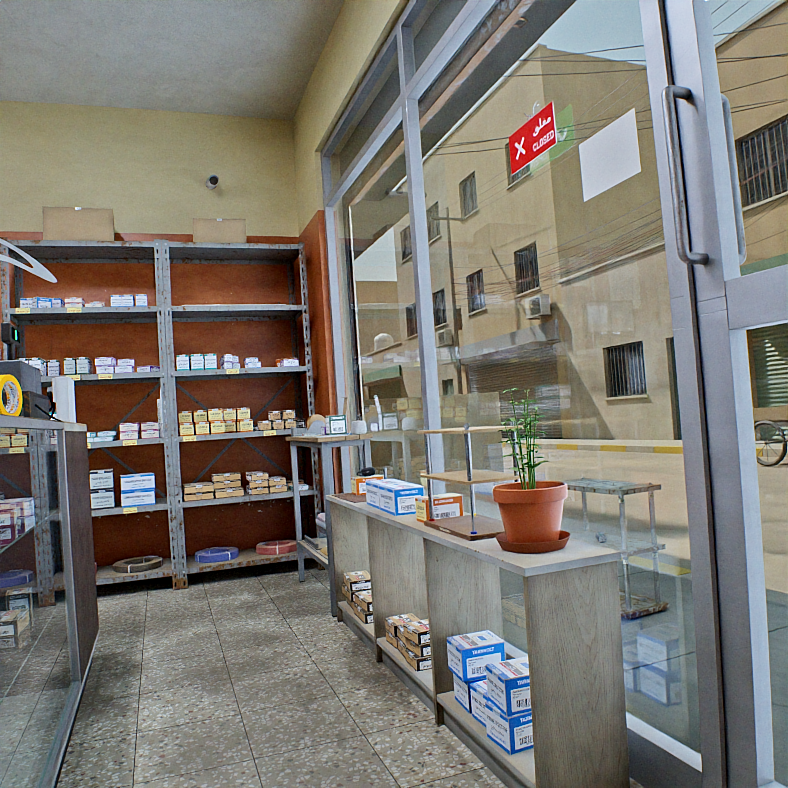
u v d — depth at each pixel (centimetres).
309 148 389.2
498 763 149.0
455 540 161.6
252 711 194.8
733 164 122.0
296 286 426.5
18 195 372.7
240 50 344.5
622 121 140.1
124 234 391.9
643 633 238.0
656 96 127.2
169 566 364.6
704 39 117.6
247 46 341.3
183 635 273.0
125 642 267.2
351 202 370.6
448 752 163.3
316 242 383.8
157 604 325.5
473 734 156.9
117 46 330.4
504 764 146.2
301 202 416.5
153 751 172.2
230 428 385.2
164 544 390.0
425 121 273.3
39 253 363.6
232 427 385.6
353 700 198.7
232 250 390.1
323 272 376.2
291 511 417.1
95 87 368.6
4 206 369.9
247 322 414.4
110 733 184.0
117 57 340.5
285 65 363.1
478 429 161.1
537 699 128.8
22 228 372.6
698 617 124.1
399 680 212.0
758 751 112.5
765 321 107.7
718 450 118.6
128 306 353.8
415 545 235.4
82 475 230.2
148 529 387.4
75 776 160.2
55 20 303.5
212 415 367.8
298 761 163.4
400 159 328.4
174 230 402.1
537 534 141.4
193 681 221.2
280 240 424.5
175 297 400.2
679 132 122.8
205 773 159.6
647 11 127.6
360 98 309.0
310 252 399.5
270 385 417.1
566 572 132.6
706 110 116.5
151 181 398.9
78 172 384.7
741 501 114.1
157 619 298.8
